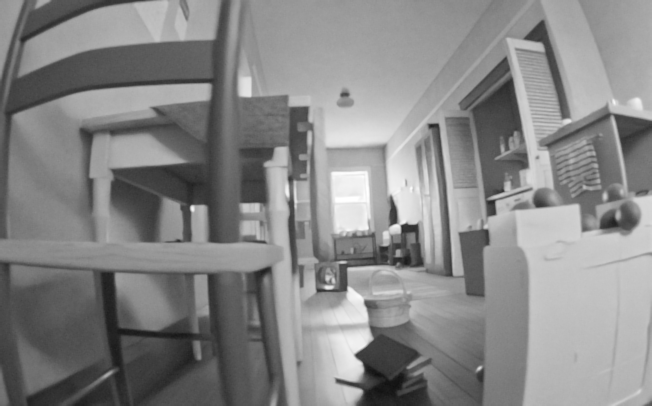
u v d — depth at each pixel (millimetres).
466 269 2612
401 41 4255
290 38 4066
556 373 496
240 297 297
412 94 5962
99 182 674
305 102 705
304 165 1211
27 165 468
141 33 966
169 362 1052
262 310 609
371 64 4863
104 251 278
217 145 303
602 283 517
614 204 622
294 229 1377
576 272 522
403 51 4511
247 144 663
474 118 4462
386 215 9040
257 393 953
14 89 274
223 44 308
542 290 524
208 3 1774
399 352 972
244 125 665
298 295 1346
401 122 7394
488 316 712
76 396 369
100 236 661
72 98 620
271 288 621
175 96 1370
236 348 281
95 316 676
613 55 2291
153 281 1080
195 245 294
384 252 8416
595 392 481
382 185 9150
